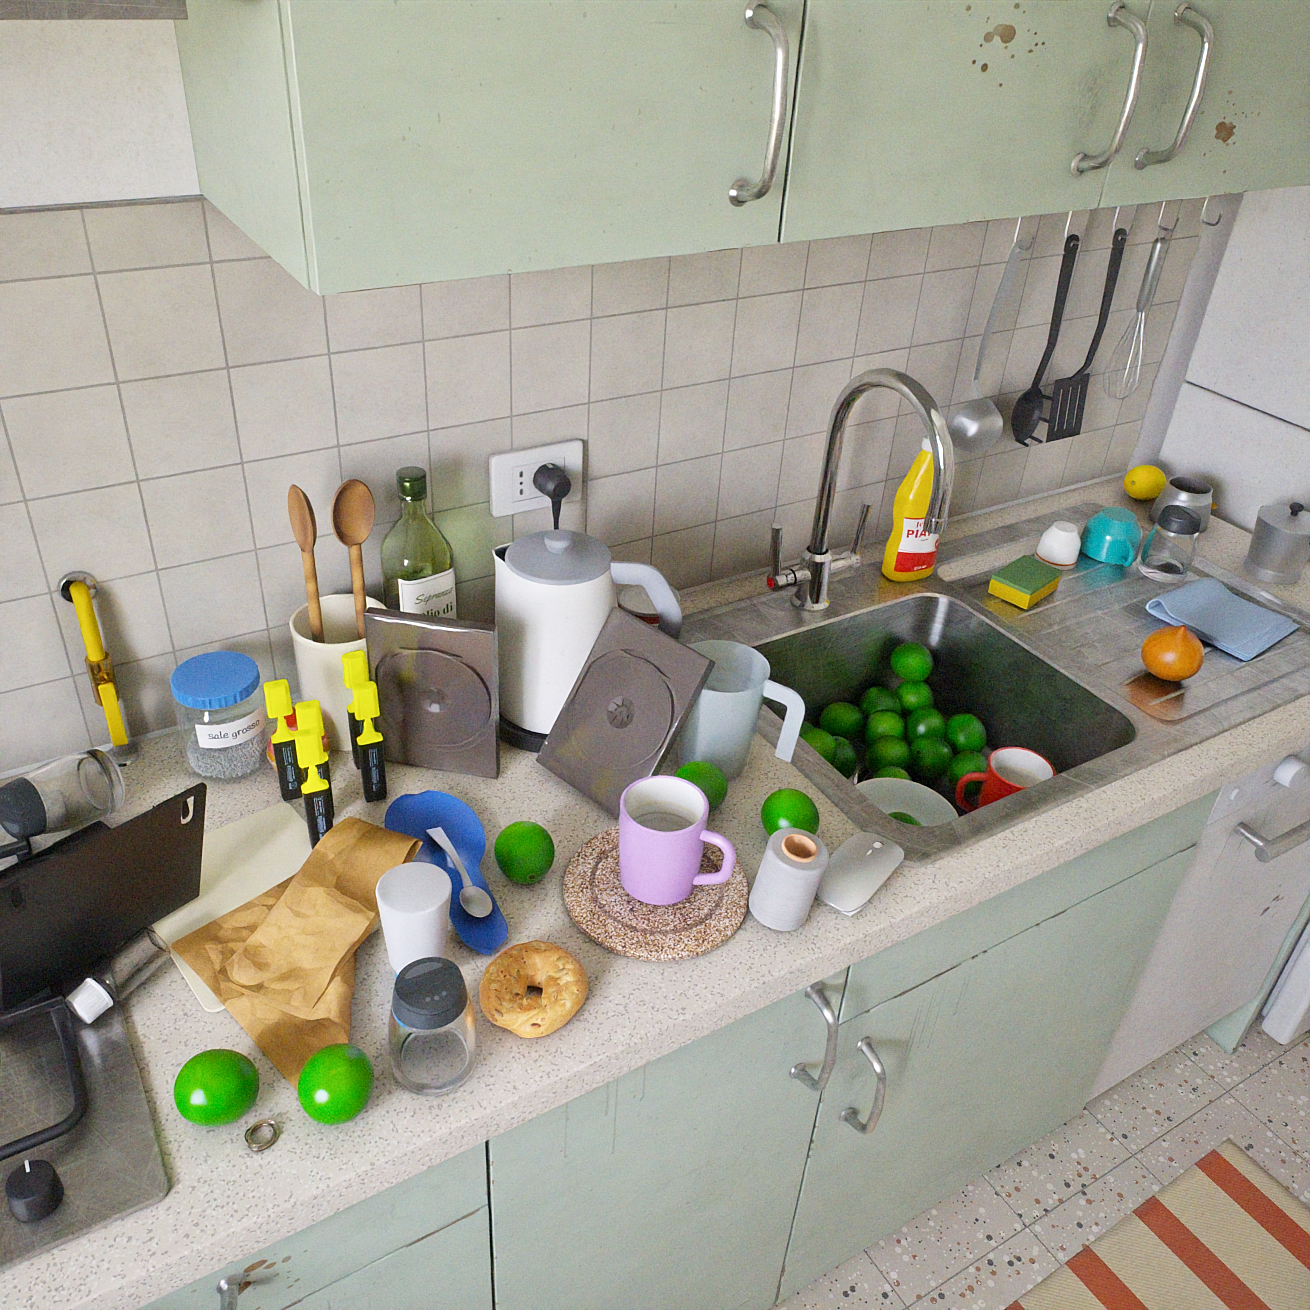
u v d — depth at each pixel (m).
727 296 1.376
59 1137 0.866
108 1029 0.947
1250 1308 1.717
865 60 0.933
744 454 1.518
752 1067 1.168
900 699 1.629
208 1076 0.862
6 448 1.047
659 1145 1.149
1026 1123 1.697
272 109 0.778
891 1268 1.743
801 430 1.549
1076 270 1.673
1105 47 1.059
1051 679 1.490
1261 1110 2.007
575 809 1.209
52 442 1.065
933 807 1.425
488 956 1.039
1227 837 1.553
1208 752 1.348
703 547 1.564
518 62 0.791
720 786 1.186
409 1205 0.974
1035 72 1.031
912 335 1.568
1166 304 1.823
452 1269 1.062
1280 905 1.824
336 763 1.250
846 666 1.603
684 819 1.115
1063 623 1.575
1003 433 1.774
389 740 1.236
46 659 1.166
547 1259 1.147
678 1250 1.295
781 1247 1.448
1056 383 1.708
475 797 1.216
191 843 1.024
